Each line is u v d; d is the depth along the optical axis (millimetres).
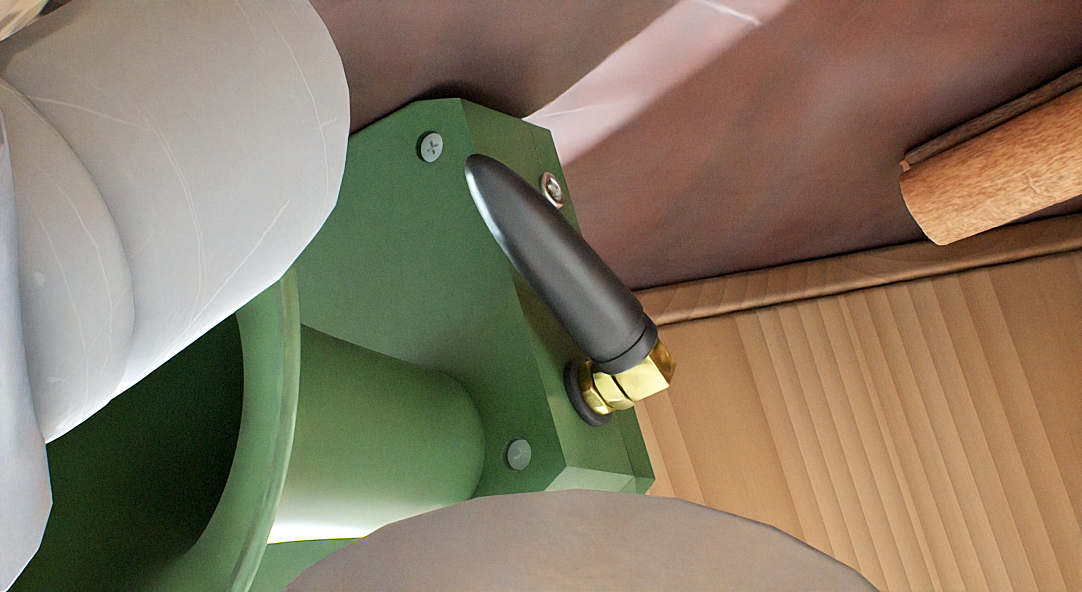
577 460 364
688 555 61
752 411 495
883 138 458
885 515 493
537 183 389
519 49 378
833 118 441
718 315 502
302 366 325
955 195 456
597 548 61
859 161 466
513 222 351
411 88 381
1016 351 514
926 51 424
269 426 272
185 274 106
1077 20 430
